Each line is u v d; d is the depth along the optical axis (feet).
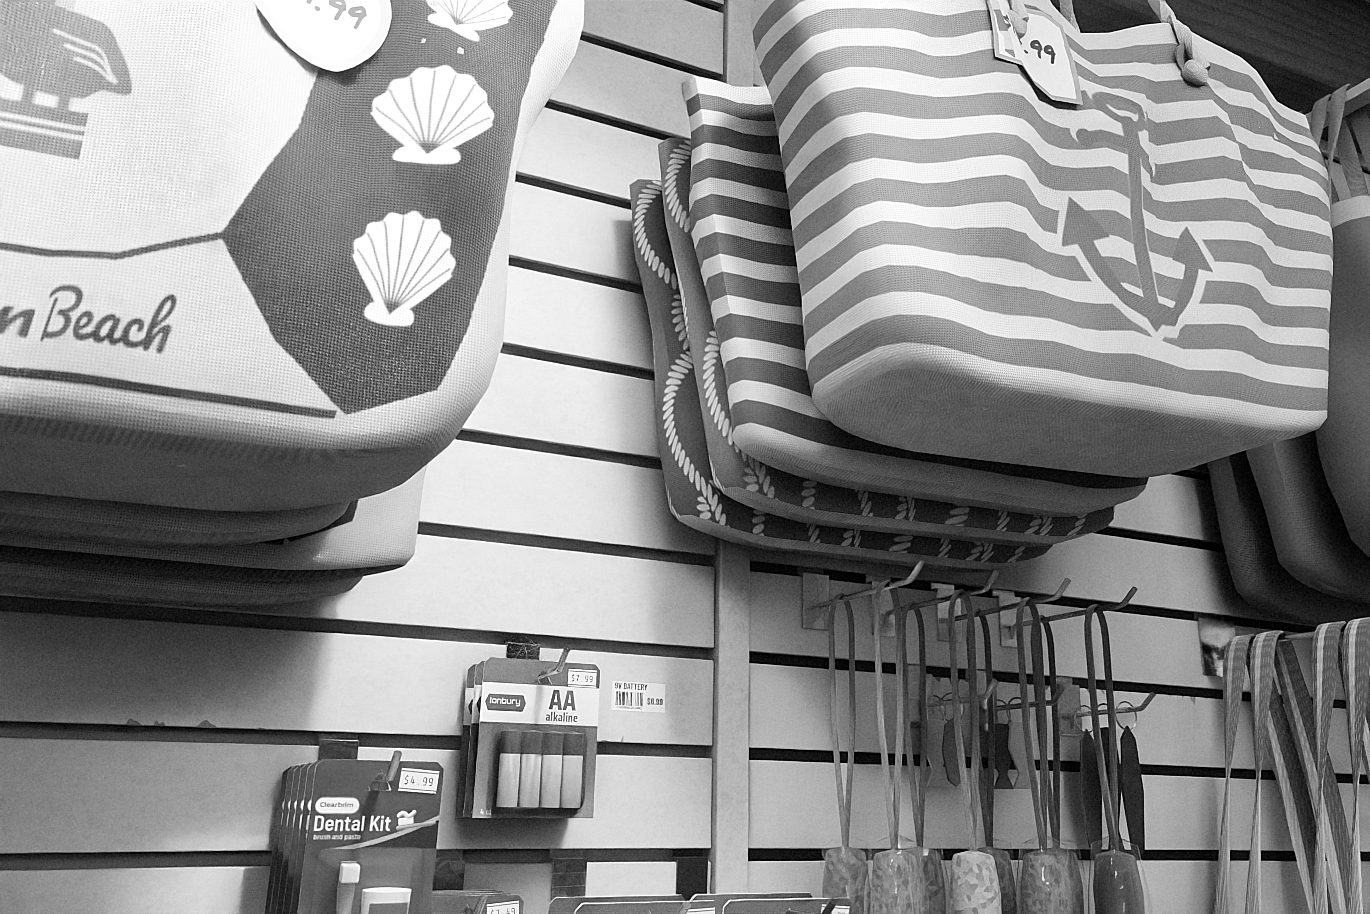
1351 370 3.353
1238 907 3.546
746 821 2.885
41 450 1.633
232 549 2.169
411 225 1.767
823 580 3.174
